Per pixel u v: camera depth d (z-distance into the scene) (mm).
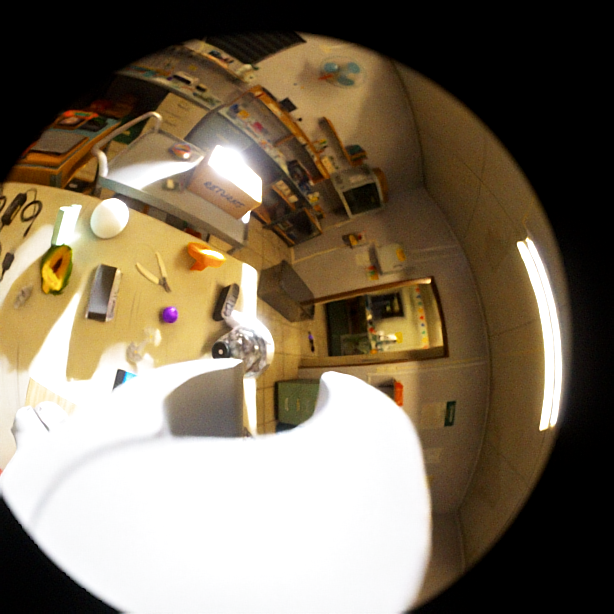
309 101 580
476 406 865
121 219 243
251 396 634
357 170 1377
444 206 1031
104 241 264
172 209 380
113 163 189
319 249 2461
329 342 3708
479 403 843
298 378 2453
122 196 443
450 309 1238
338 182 1562
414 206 1438
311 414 1592
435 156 538
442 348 1367
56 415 142
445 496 744
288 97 557
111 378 283
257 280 1950
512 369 419
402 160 1003
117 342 305
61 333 192
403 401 1523
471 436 811
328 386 56
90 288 250
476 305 981
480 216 461
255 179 528
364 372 1888
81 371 226
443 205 1042
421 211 1379
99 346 268
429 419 1260
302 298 2038
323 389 63
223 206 530
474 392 923
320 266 2428
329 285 2312
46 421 105
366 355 2012
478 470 532
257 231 2064
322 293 2372
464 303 1102
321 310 3569
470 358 1023
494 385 699
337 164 1442
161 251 402
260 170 1615
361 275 2018
